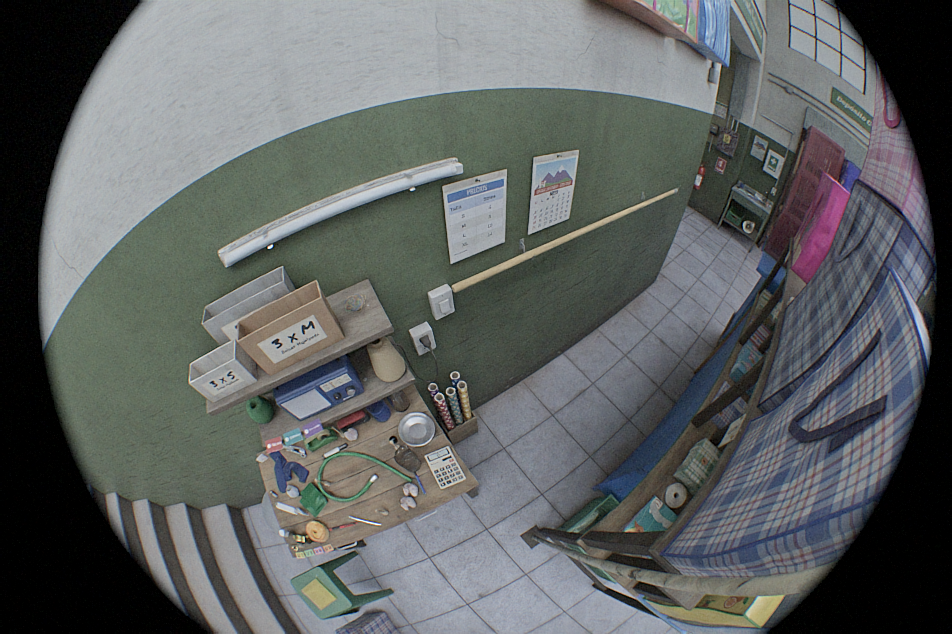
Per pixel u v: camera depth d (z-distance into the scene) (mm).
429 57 496
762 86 2027
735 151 2862
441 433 1057
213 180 372
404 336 1017
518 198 932
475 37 509
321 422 717
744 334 984
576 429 1720
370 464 932
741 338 1005
